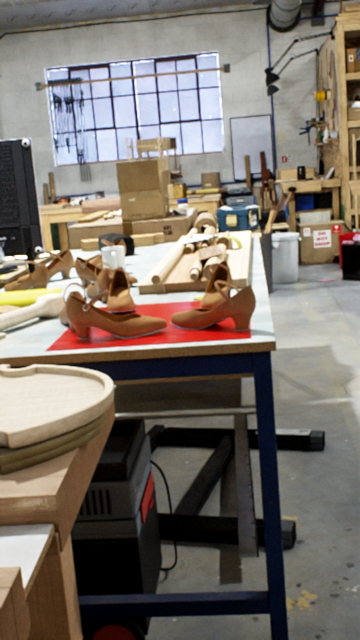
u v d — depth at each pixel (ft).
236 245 10.402
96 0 35.134
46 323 6.709
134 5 35.751
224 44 36.650
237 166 37.736
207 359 5.507
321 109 34.745
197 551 8.453
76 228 12.720
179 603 5.927
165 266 8.238
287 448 11.106
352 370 14.751
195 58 37.086
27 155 16.669
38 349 5.750
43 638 4.798
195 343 5.515
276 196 37.911
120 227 12.653
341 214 30.194
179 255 9.479
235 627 7.033
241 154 37.601
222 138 37.868
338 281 24.622
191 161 37.908
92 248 12.145
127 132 38.194
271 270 23.516
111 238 11.149
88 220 13.319
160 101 37.753
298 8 32.423
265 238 23.030
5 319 6.416
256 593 5.942
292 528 8.341
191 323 5.913
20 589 2.571
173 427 11.786
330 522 8.848
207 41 36.686
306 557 8.134
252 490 9.229
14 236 17.020
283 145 37.381
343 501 9.343
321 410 12.652
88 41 37.146
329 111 32.016
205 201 24.543
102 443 4.314
